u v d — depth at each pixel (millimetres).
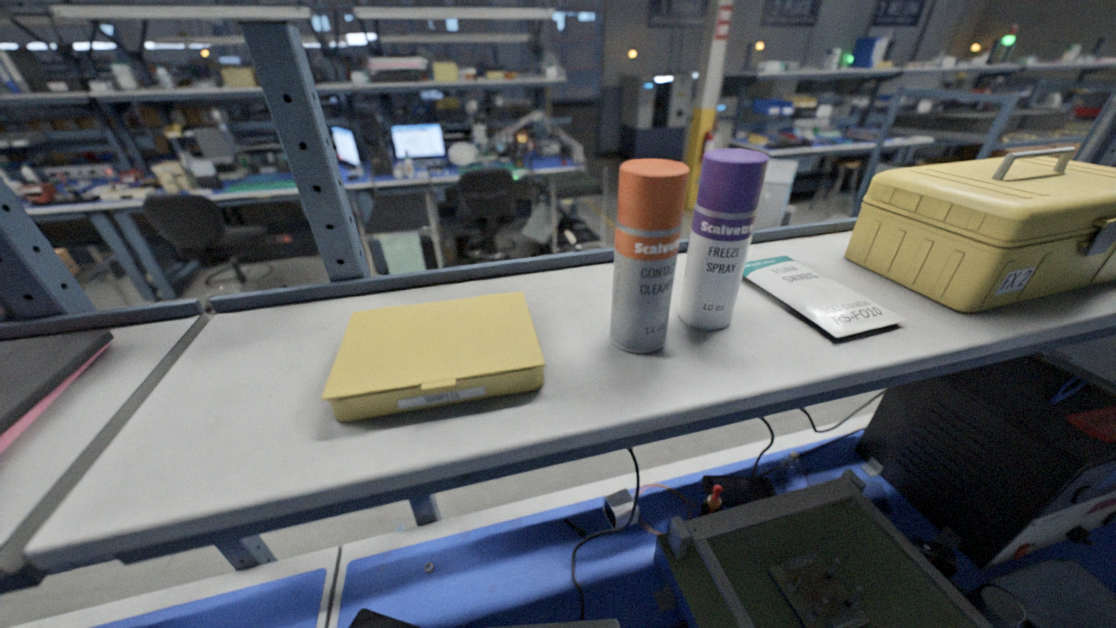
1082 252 535
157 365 467
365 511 1921
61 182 3584
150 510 319
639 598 786
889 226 598
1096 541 865
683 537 726
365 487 344
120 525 309
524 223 5070
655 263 411
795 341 490
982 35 8690
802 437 1106
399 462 353
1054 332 511
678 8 7108
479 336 446
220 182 3336
